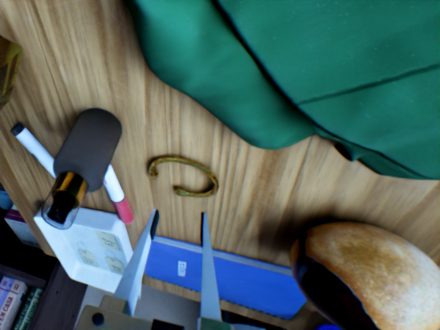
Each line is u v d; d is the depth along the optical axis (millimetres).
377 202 226
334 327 333
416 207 216
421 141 140
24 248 1251
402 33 116
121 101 261
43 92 294
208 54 155
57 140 338
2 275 929
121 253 462
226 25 145
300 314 377
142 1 149
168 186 313
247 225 304
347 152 183
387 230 239
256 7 132
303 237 248
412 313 191
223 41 149
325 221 259
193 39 154
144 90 244
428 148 141
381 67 125
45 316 774
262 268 328
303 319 382
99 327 134
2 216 1431
